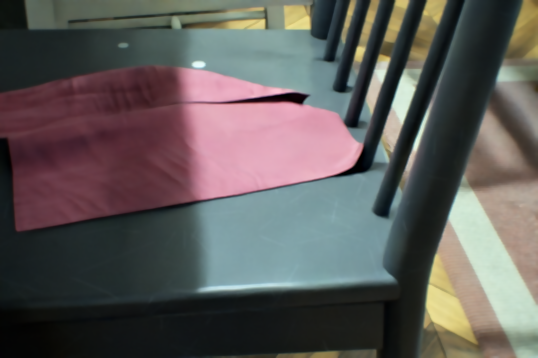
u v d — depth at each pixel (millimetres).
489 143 1502
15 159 604
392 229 510
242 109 671
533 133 1539
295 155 632
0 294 495
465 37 423
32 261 521
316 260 530
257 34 822
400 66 569
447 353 1066
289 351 557
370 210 578
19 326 521
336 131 662
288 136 655
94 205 571
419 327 547
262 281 512
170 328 534
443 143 456
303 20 1962
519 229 1286
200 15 1457
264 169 615
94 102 688
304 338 551
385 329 550
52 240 540
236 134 647
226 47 794
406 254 504
